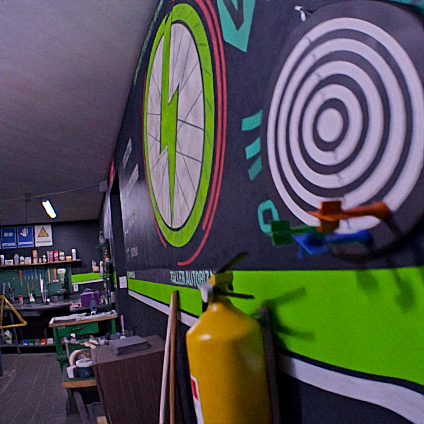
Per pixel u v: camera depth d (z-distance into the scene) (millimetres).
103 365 1101
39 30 1118
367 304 356
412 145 274
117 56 1471
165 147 1141
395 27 263
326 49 366
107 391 1084
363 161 333
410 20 249
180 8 900
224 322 492
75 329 3134
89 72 1557
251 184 587
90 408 2055
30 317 5349
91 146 2536
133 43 1395
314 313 445
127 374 1129
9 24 1061
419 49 244
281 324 524
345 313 390
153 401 1145
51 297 5581
